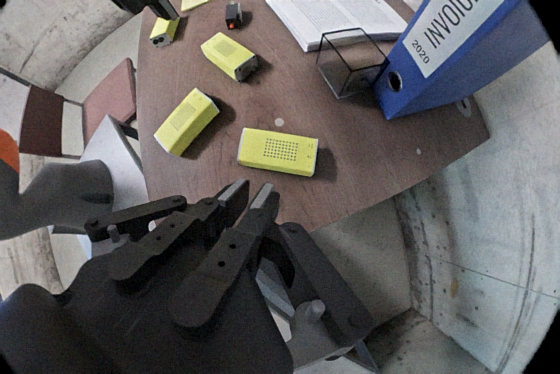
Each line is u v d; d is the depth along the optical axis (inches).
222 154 11.00
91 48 52.32
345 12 10.48
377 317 34.24
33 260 31.66
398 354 21.94
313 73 11.07
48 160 49.10
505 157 8.54
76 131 47.50
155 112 11.76
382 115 10.45
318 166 10.49
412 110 9.51
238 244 2.48
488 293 10.49
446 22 3.12
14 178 5.37
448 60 4.08
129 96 23.89
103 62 50.11
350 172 10.31
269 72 11.31
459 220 17.77
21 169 34.27
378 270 35.69
